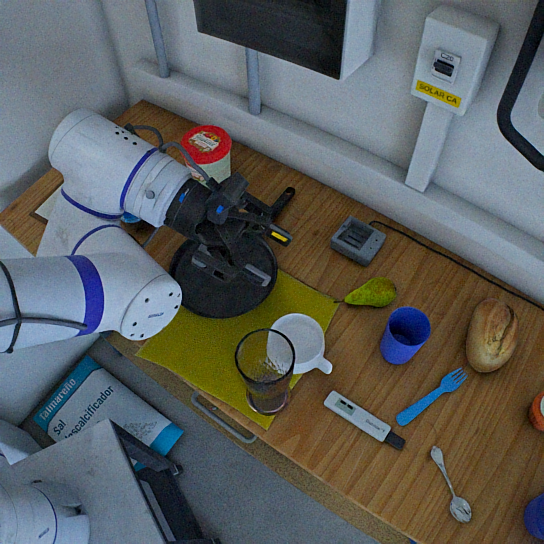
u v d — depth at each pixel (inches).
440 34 20.71
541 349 30.98
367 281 34.54
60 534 27.12
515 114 23.89
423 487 26.28
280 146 40.09
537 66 20.87
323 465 27.34
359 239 36.09
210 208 22.59
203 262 22.72
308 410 29.32
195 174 38.14
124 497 31.98
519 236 29.36
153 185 22.14
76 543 28.45
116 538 30.24
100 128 22.24
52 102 41.51
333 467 27.25
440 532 24.67
